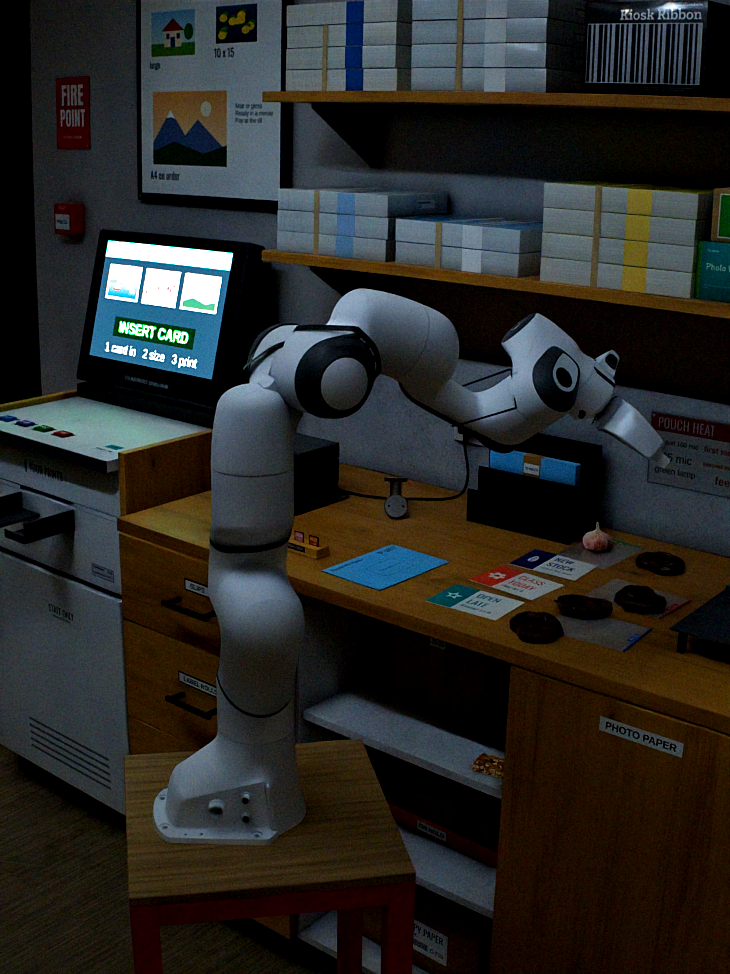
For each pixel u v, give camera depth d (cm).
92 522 272.5
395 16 229.2
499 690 239.9
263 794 168.3
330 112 252.5
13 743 314.0
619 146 231.5
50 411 301.2
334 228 250.6
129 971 245.1
